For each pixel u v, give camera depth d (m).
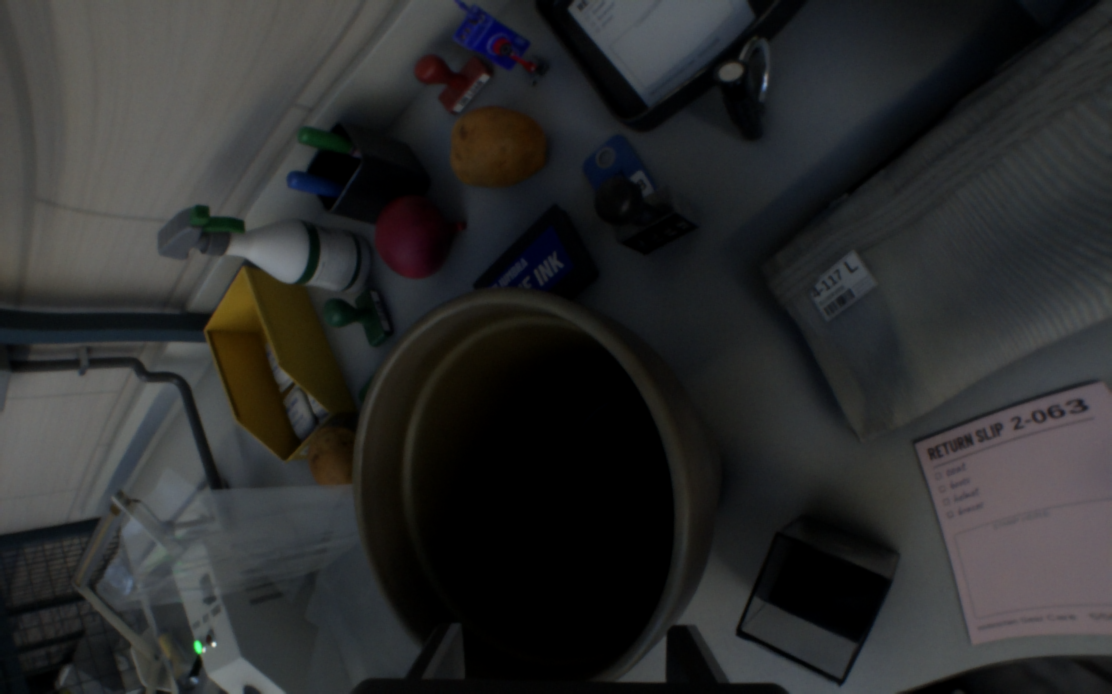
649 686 0.124
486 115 0.482
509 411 0.475
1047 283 0.296
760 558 0.460
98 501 1.248
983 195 0.309
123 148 0.522
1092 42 0.294
